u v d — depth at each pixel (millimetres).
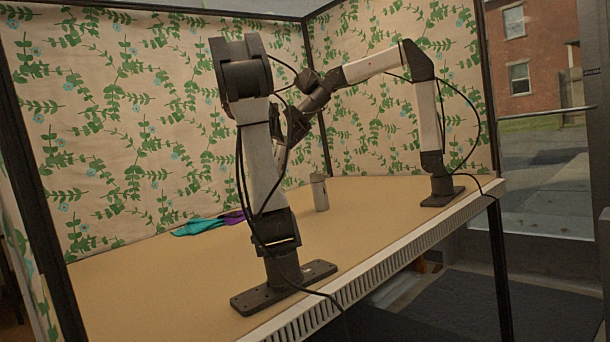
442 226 851
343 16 1536
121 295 738
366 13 1460
